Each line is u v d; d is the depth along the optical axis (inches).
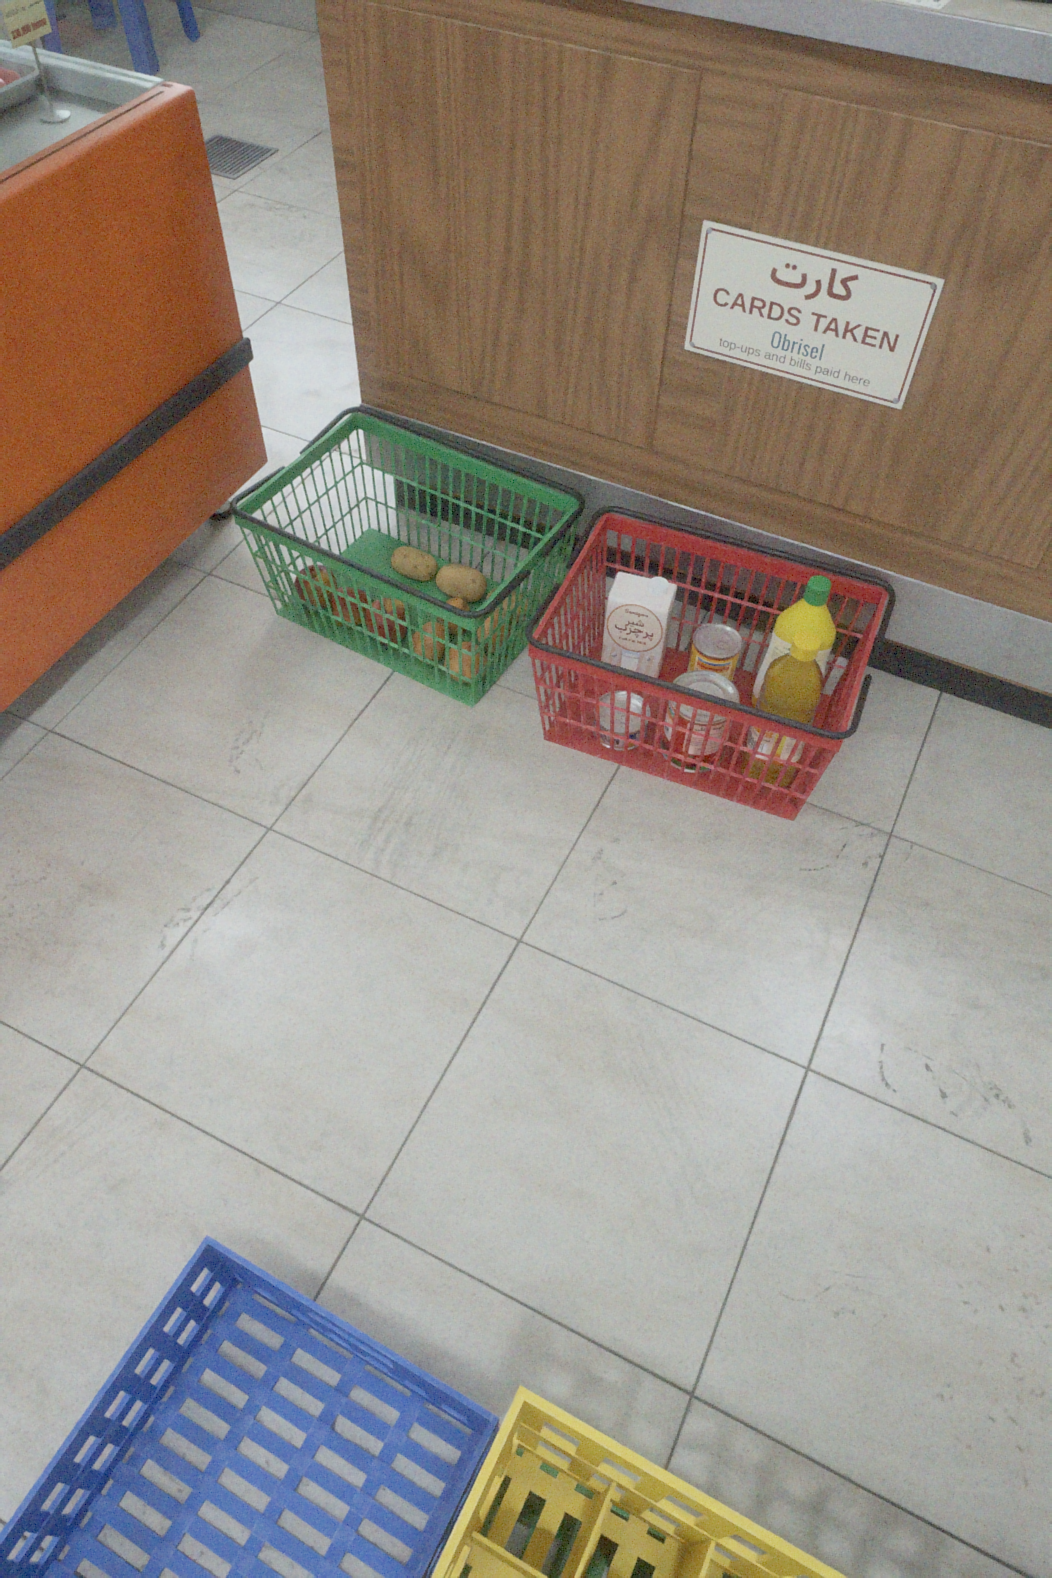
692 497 64.94
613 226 54.81
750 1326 46.06
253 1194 48.92
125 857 59.72
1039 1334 46.10
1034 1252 48.12
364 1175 49.55
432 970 55.93
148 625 70.66
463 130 54.72
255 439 72.40
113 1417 40.37
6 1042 53.06
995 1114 51.92
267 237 102.22
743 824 61.99
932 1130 51.38
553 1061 53.09
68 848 60.00
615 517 64.81
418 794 62.83
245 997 54.79
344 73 55.63
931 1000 55.51
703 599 71.94
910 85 44.97
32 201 50.11
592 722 66.15
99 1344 45.10
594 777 63.83
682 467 63.72
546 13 49.26
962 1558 41.30
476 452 67.70
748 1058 53.38
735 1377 44.87
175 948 56.51
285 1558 40.86
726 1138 50.94
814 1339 45.80
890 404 54.82
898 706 67.76
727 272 53.71
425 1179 49.52
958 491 56.73
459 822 61.68
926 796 63.52
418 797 62.70
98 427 59.10
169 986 55.07
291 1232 47.96
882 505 59.33
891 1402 44.44
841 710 58.82
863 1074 53.00
